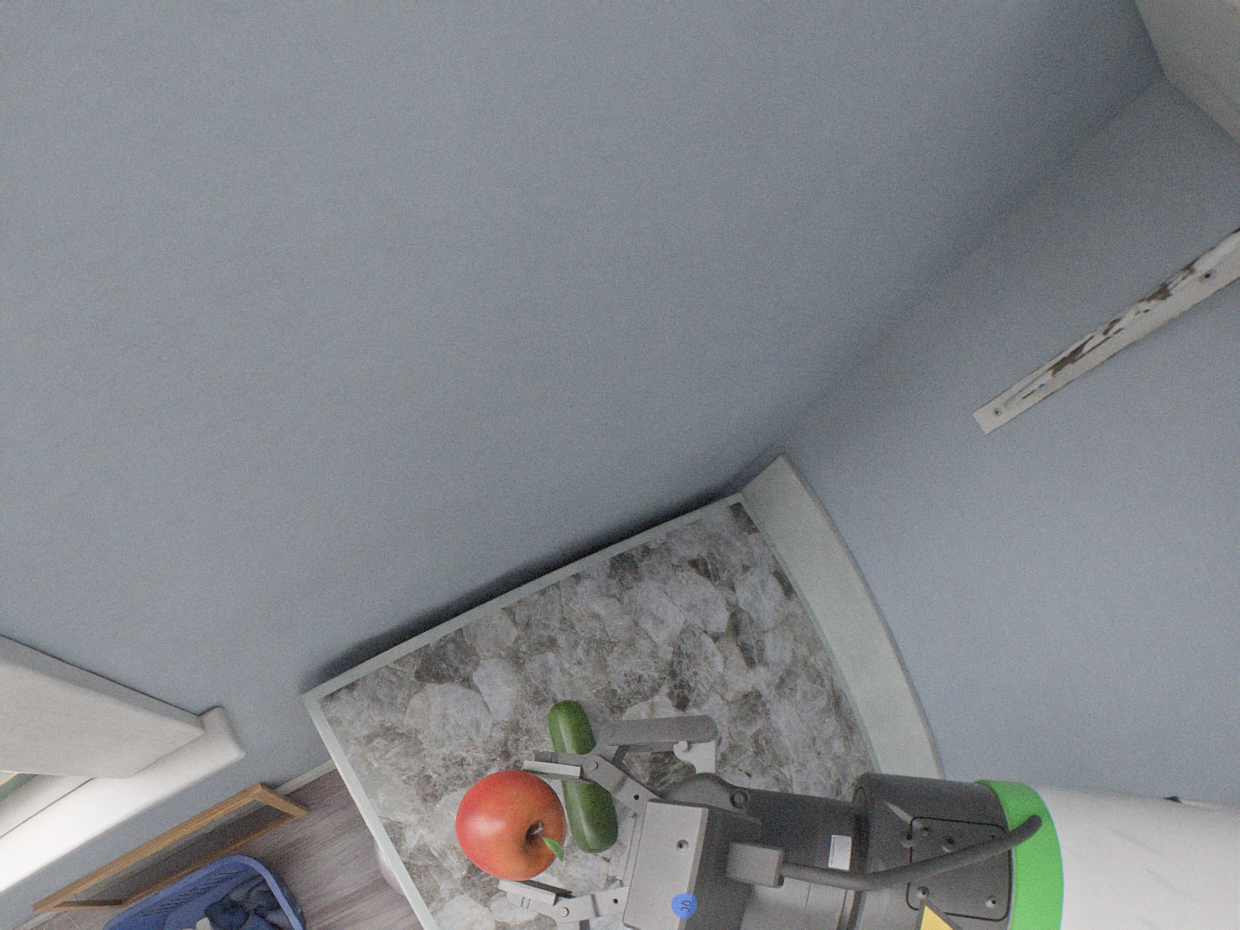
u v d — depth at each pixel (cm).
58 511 13.8
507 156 7.5
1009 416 16.0
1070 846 6.0
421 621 50.1
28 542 14.1
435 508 28.1
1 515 12.2
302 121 5.5
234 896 126.1
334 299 11.2
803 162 7.5
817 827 13.4
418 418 19.0
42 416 10.0
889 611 37.2
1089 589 15.6
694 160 7.8
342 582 32.3
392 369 15.4
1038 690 22.5
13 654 17.7
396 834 44.7
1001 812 8.2
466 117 6.2
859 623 40.9
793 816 14.4
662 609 46.9
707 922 11.8
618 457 31.3
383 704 45.9
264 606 29.8
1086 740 18.8
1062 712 20.6
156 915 123.8
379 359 14.6
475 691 46.0
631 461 32.9
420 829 44.7
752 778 45.1
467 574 42.7
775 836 14.3
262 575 26.1
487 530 35.0
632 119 6.4
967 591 26.9
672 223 10.6
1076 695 18.9
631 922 12.9
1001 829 7.9
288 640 37.3
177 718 36.1
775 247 12.0
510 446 24.5
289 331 11.8
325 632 39.7
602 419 24.9
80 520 14.8
